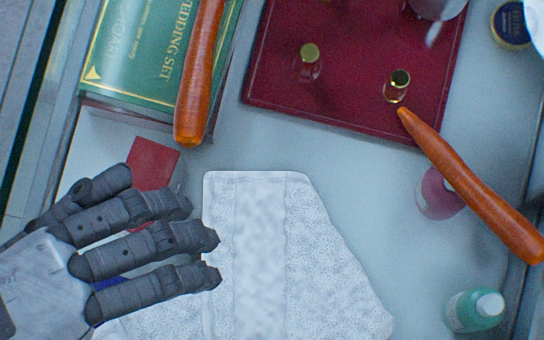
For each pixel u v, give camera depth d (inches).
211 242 34.11
